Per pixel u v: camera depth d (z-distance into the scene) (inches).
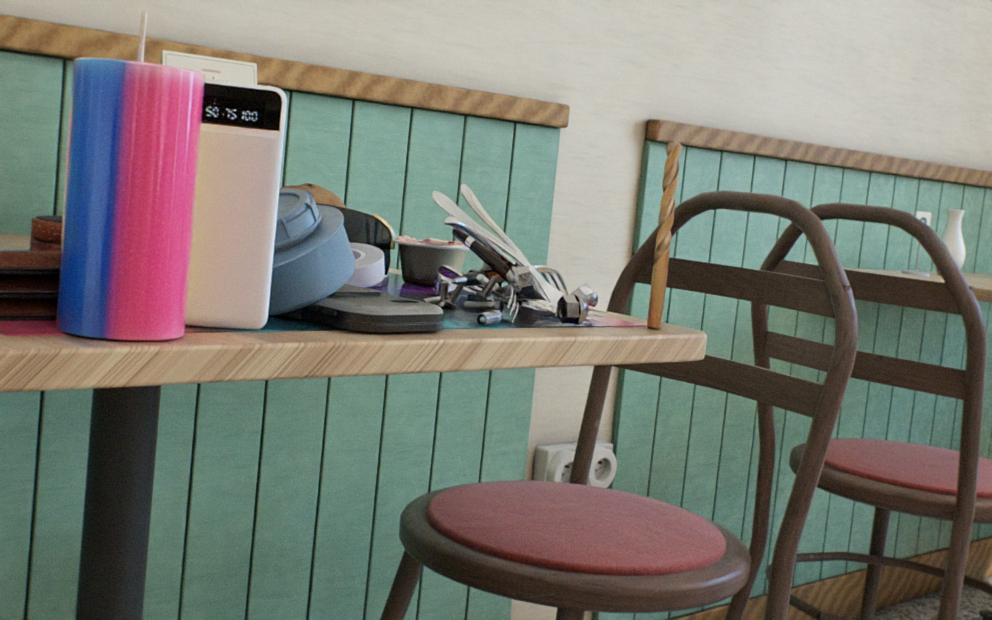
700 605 50.01
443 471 70.34
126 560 40.26
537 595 48.52
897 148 98.75
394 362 30.67
